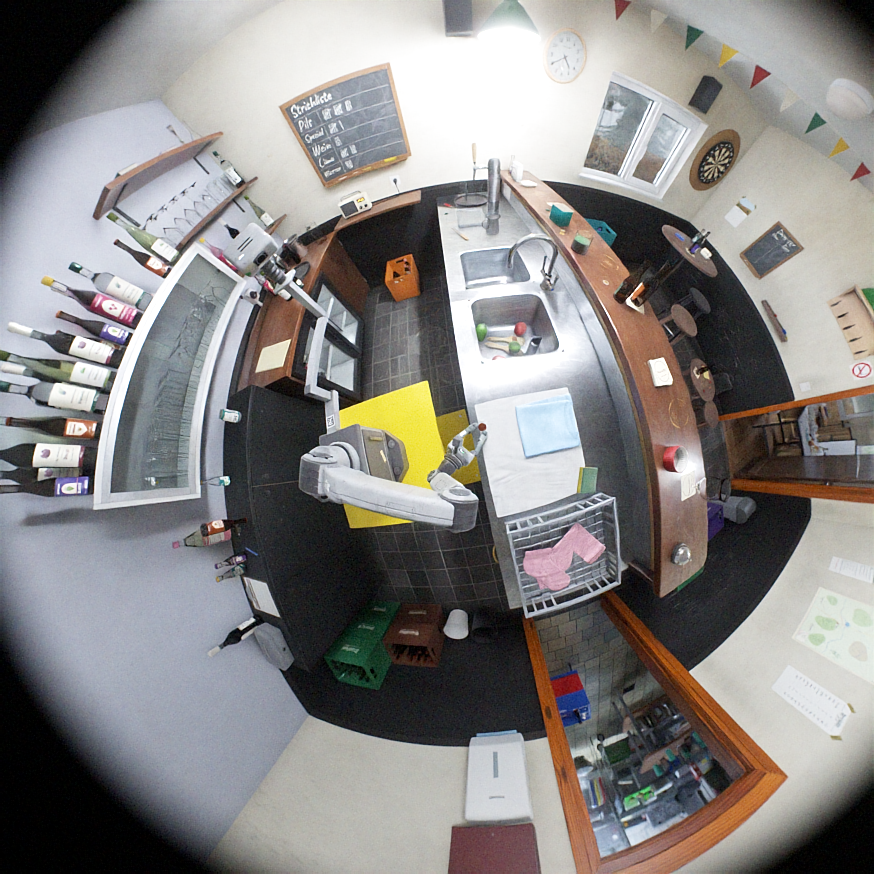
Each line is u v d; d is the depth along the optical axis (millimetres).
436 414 1599
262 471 603
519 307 894
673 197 882
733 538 857
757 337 883
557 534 594
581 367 724
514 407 690
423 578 1291
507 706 395
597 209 1256
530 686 507
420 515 260
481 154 768
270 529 539
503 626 1100
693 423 473
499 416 683
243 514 464
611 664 929
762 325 793
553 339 794
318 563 740
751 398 1072
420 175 856
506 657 767
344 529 1105
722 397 1474
